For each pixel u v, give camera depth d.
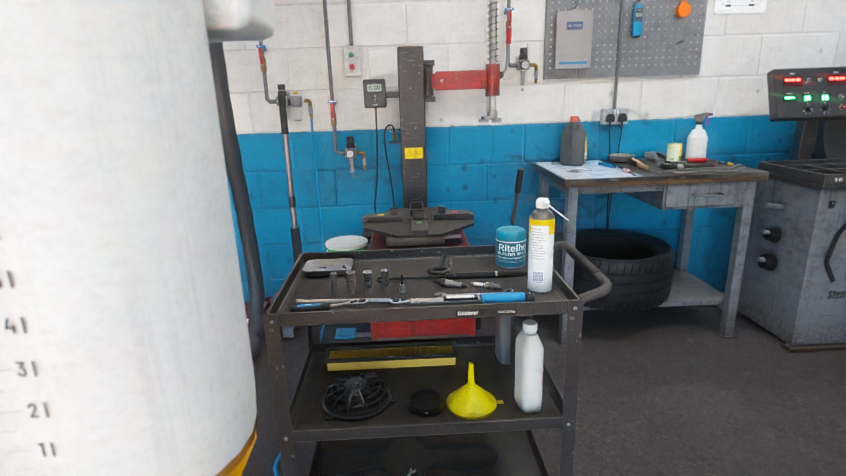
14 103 0.252
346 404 1.445
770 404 2.162
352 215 3.089
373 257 1.678
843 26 2.888
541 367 1.365
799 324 2.539
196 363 0.337
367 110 2.920
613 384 2.343
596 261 2.585
